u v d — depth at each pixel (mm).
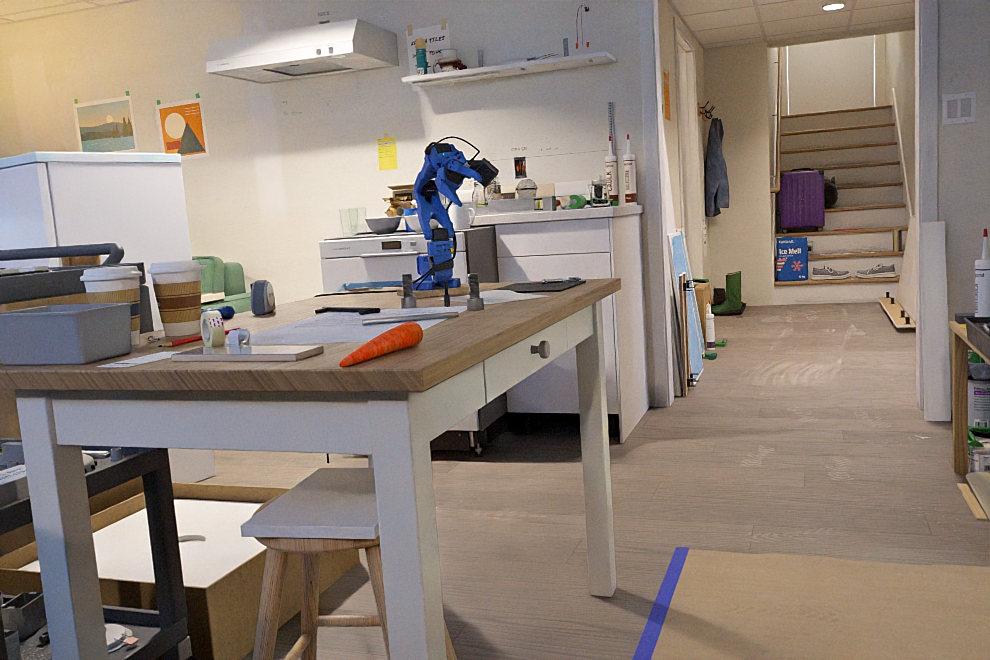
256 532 1349
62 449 1267
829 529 2403
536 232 3401
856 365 4608
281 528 1339
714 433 3461
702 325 5455
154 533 1687
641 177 3860
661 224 3861
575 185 3954
